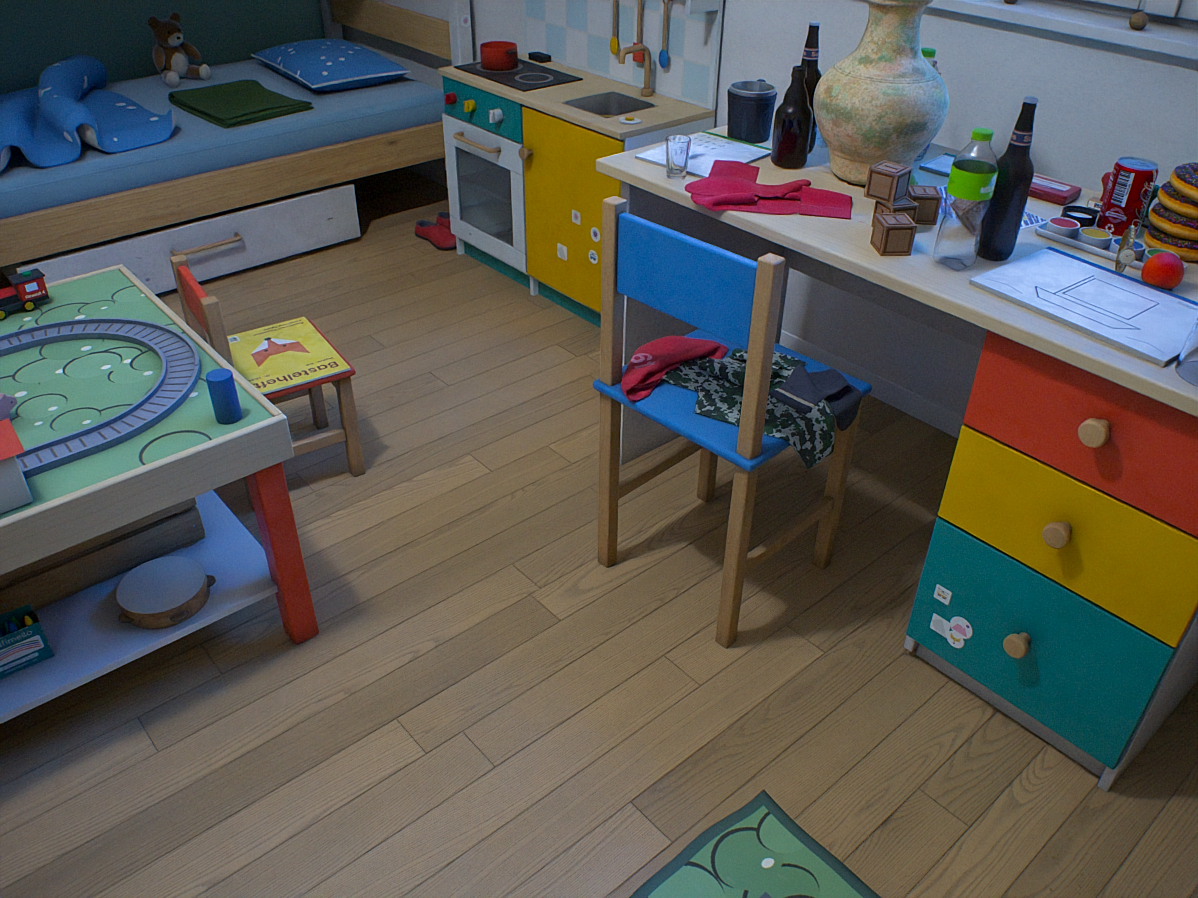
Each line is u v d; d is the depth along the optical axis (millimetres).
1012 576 1499
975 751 1602
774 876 1407
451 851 1436
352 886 1386
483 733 1616
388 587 1902
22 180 2553
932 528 2083
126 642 1583
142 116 2868
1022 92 1941
